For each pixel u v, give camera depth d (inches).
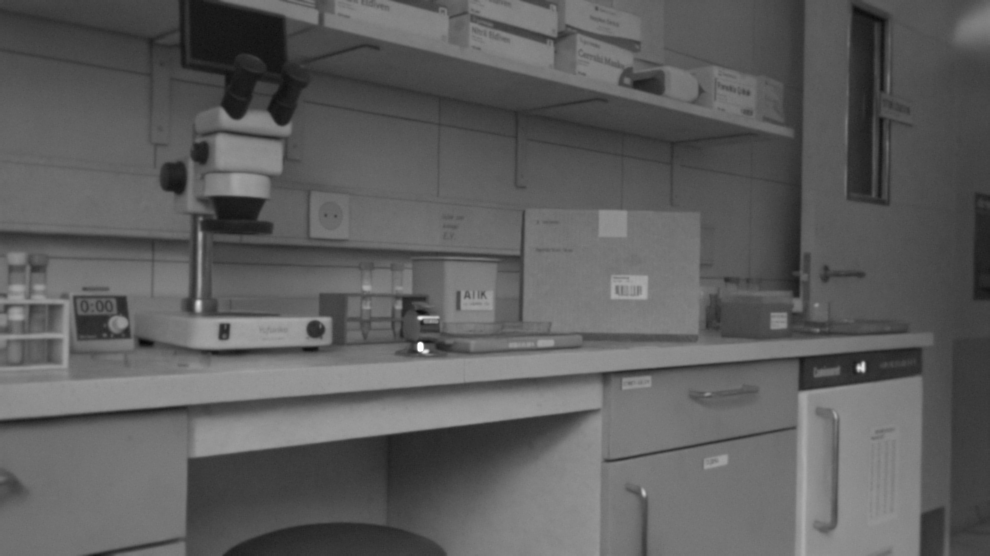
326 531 55.81
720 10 104.76
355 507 68.59
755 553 66.56
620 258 63.13
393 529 56.56
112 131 58.47
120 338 46.32
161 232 58.72
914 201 123.79
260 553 51.09
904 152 121.63
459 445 64.84
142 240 59.85
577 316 63.04
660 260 63.21
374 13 59.44
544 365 50.22
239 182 48.37
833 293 109.37
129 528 35.66
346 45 60.67
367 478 69.31
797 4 116.46
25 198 53.22
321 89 68.95
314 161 68.60
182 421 37.07
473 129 79.37
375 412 44.42
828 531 73.51
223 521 61.39
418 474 67.98
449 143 77.53
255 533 63.01
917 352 85.15
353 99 70.90
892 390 81.24
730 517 64.29
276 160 49.66
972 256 157.36
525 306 62.94
